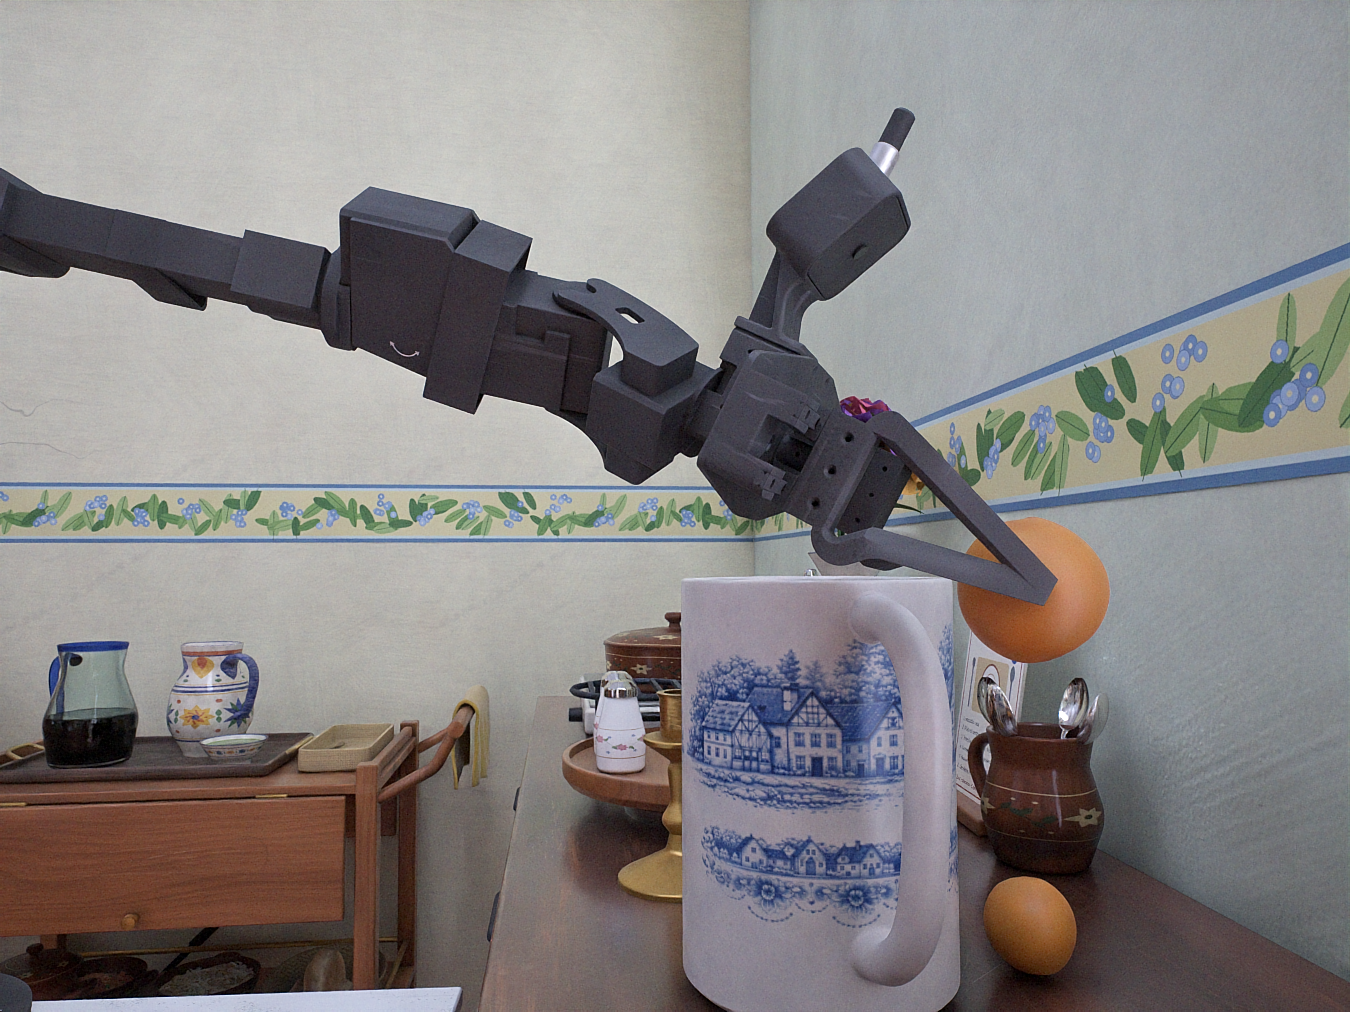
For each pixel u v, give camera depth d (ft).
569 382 1.299
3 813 4.806
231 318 6.769
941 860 1.276
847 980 1.440
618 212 7.152
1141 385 2.353
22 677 6.469
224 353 6.750
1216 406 2.083
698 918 1.577
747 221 7.269
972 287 3.335
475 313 1.236
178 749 5.920
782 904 1.463
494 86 7.093
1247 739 1.990
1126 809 2.416
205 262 1.252
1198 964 1.734
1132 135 2.398
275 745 6.039
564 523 6.967
